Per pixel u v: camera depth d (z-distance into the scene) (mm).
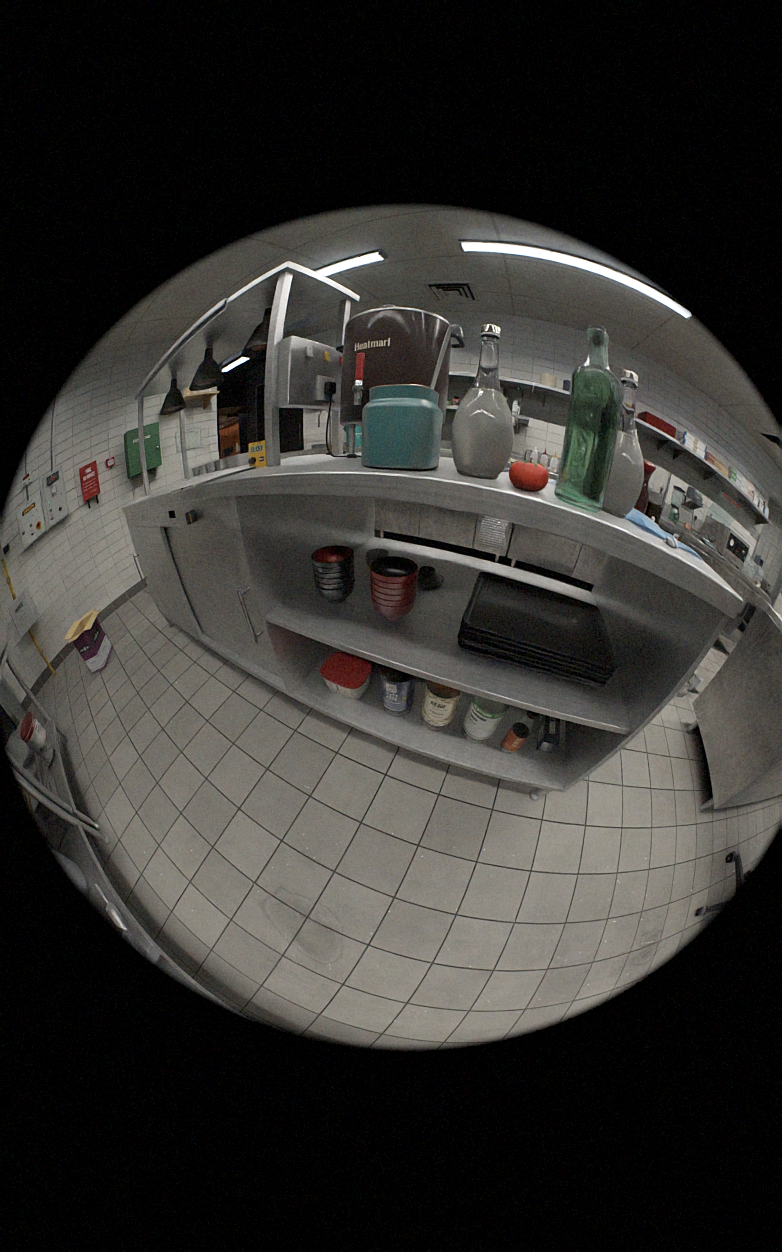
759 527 835
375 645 615
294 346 360
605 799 713
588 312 596
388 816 729
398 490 336
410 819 725
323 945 334
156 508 623
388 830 690
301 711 1027
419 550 1059
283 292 214
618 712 471
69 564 814
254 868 502
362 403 441
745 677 481
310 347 397
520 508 291
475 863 597
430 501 331
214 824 581
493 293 803
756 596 901
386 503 2178
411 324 323
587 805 710
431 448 349
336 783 806
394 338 348
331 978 226
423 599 776
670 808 577
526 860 585
